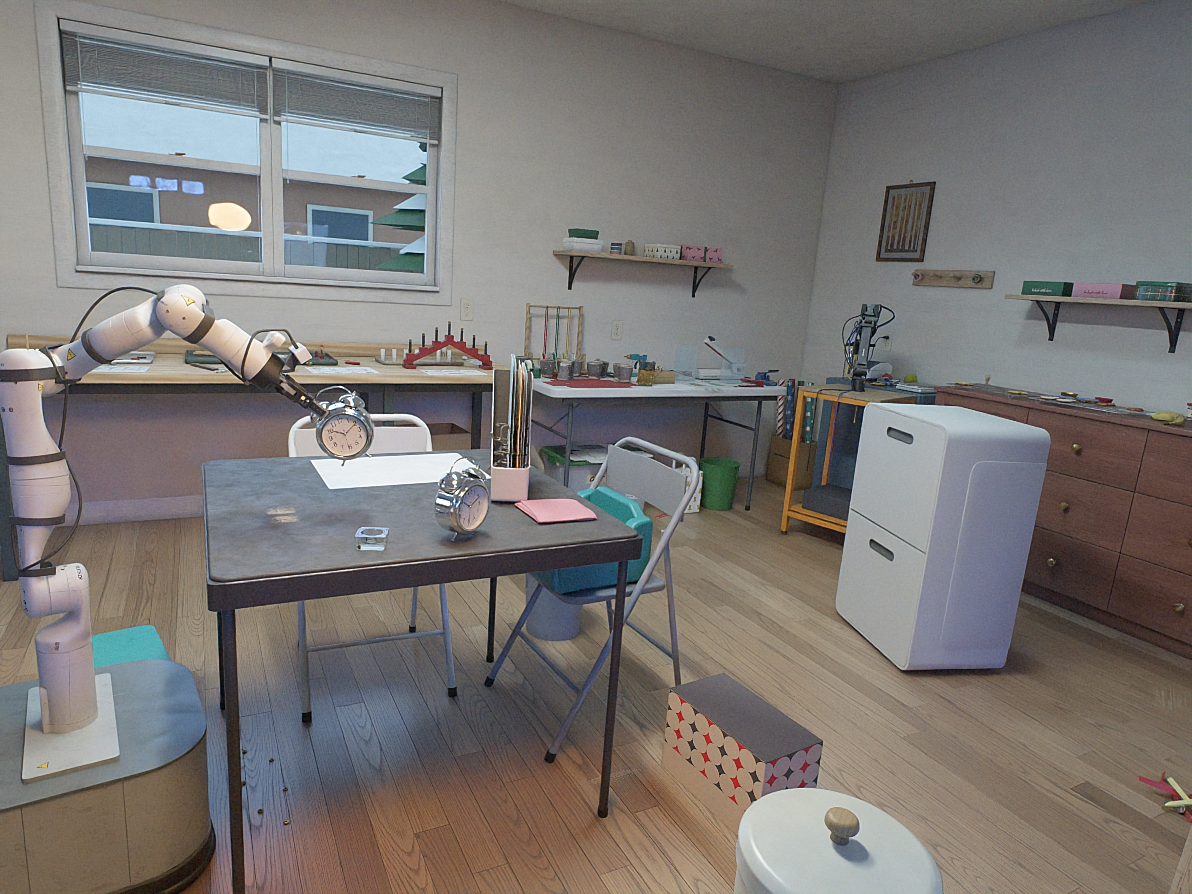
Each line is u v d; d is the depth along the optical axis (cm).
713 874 165.3
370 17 355.3
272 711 214.0
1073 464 319.3
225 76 336.7
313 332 375.1
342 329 381.0
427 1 364.9
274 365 148.0
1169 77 321.9
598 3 373.5
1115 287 326.8
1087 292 336.6
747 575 341.8
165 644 246.6
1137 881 171.8
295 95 350.7
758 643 276.1
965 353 412.5
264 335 365.3
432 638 263.0
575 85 407.2
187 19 323.8
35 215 315.4
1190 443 281.2
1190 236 317.4
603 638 271.7
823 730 223.3
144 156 333.6
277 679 230.5
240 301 357.3
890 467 270.7
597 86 412.9
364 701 222.0
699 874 165.0
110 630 253.2
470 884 158.1
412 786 186.9
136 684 169.3
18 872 133.1
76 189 325.2
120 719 156.3
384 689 229.1
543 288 425.0
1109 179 344.5
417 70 369.1
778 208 485.7
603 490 222.3
